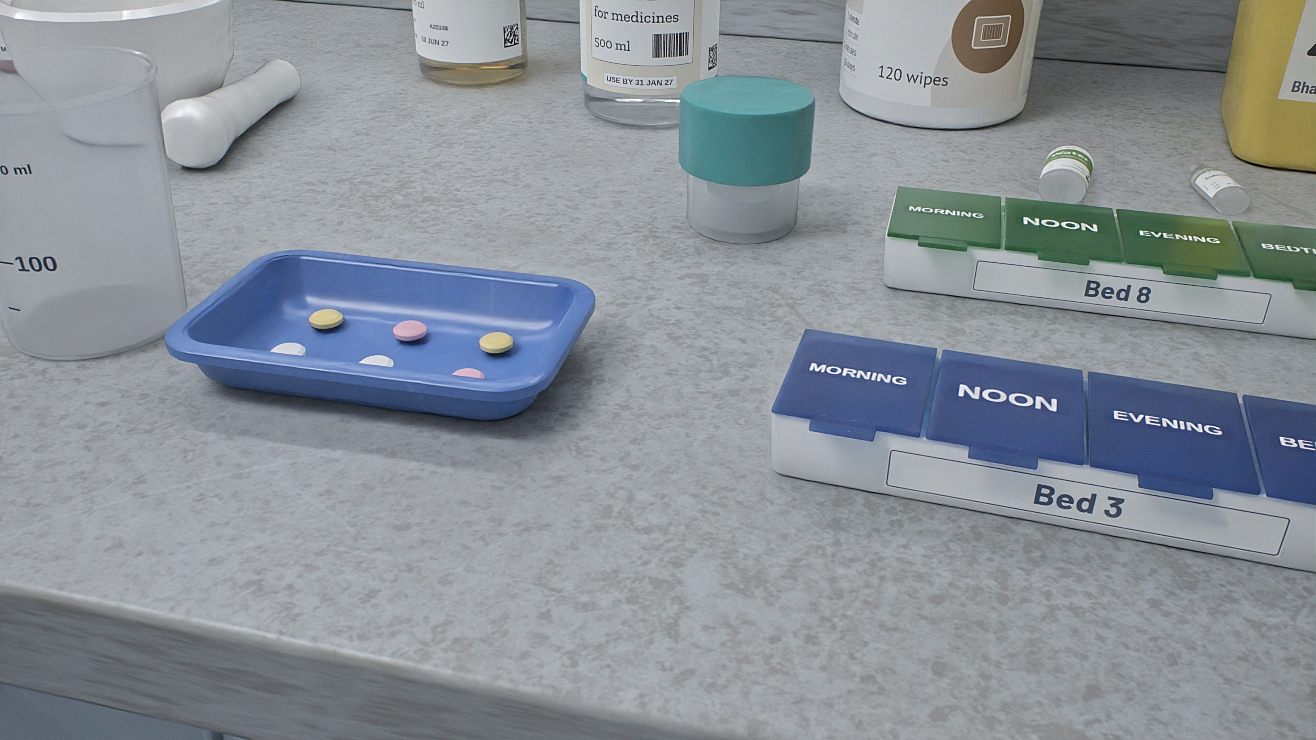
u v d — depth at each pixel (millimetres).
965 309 439
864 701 265
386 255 474
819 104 661
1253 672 275
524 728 273
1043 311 438
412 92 671
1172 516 309
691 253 480
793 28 782
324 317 408
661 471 344
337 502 328
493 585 298
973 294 445
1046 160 554
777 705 264
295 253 425
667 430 363
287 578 300
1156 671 275
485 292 412
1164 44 730
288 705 290
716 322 427
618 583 300
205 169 557
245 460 346
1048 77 716
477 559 307
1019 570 306
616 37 594
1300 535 302
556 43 771
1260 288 415
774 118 458
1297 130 562
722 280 458
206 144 542
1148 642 283
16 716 376
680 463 347
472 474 341
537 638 282
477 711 274
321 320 407
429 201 526
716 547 313
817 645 281
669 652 278
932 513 328
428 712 278
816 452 333
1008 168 574
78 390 379
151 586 296
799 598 296
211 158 549
